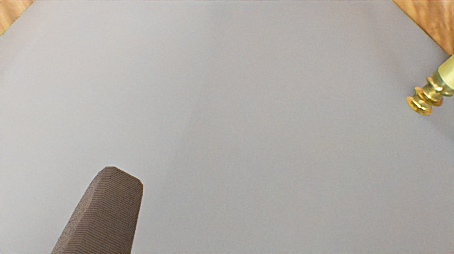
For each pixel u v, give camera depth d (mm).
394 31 251
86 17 188
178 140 167
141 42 181
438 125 238
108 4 192
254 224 168
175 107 172
